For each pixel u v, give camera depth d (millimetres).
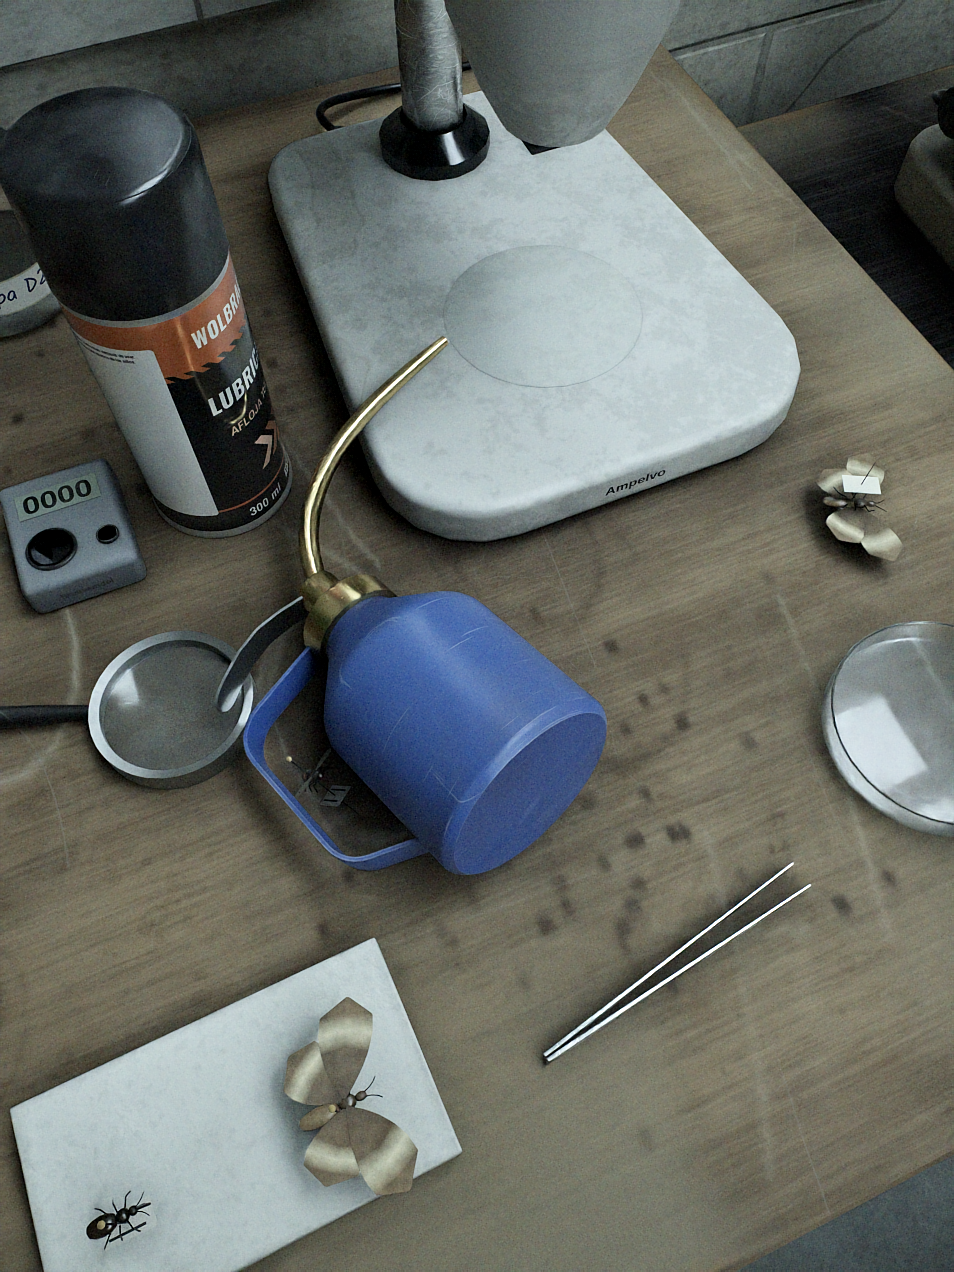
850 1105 337
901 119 761
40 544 427
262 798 392
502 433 441
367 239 505
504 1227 320
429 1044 348
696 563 445
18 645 427
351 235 506
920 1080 340
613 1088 340
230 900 373
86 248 315
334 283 489
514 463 433
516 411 448
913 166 670
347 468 473
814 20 746
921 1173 1071
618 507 460
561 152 538
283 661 422
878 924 366
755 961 360
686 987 356
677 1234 319
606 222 509
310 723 408
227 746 391
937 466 470
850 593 436
